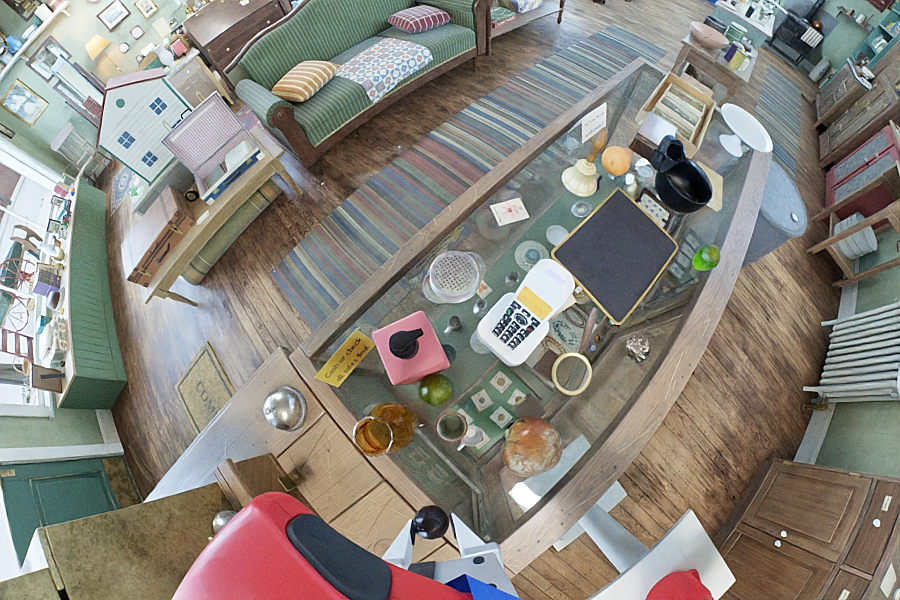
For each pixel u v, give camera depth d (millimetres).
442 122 1854
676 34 2105
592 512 822
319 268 1626
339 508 435
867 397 532
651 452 1105
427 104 1937
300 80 1386
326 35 1502
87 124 2315
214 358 1555
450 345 1000
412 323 387
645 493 1045
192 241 1327
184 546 213
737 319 1198
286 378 518
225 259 1771
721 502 920
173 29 2415
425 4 1645
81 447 1119
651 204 799
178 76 1794
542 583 984
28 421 831
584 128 561
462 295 501
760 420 998
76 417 1226
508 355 449
